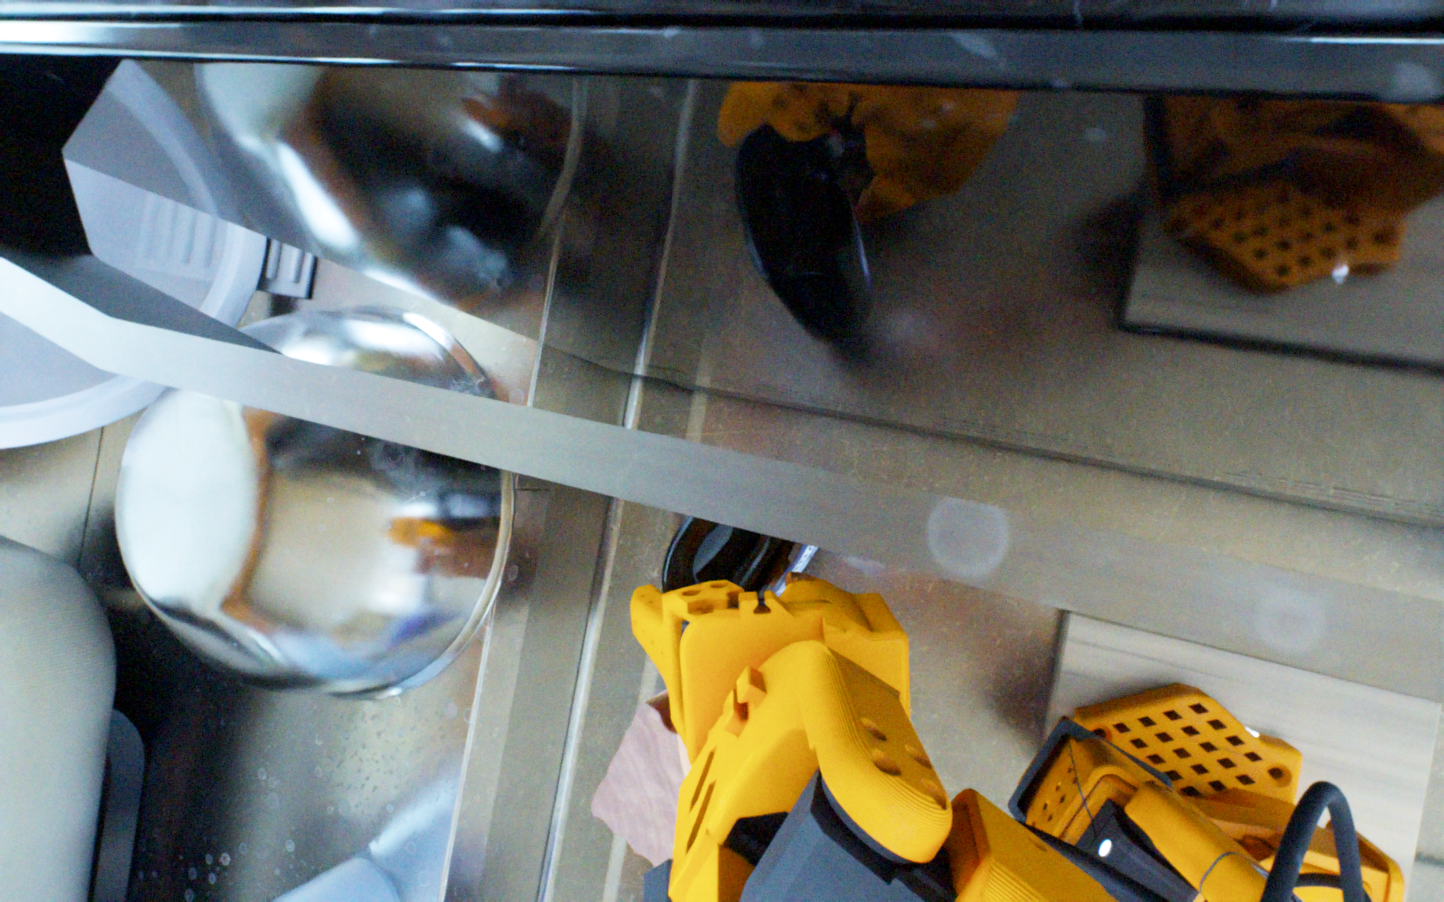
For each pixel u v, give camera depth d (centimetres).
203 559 25.1
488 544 30.0
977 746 35.2
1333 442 15.1
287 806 34.0
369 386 7.4
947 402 21.8
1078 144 5.4
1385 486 19.8
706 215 9.0
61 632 30.4
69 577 32.1
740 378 27.6
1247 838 25.6
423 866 31.4
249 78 7.7
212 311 33.6
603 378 37.5
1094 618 32.8
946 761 35.6
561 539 36.3
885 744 11.9
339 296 34.4
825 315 13.3
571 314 20.1
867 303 11.7
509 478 30.6
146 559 26.0
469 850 32.6
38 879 30.3
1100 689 32.5
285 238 17.6
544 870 41.2
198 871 35.6
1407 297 6.9
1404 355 8.6
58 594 31.0
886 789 10.8
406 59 6.5
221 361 8.1
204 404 25.5
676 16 5.7
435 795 31.3
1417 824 28.7
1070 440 24.9
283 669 27.0
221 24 7.3
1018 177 6.2
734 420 39.9
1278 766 28.9
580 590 39.3
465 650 31.2
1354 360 9.2
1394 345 8.4
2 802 29.0
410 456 27.0
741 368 24.3
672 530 40.4
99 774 32.5
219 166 11.8
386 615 27.1
